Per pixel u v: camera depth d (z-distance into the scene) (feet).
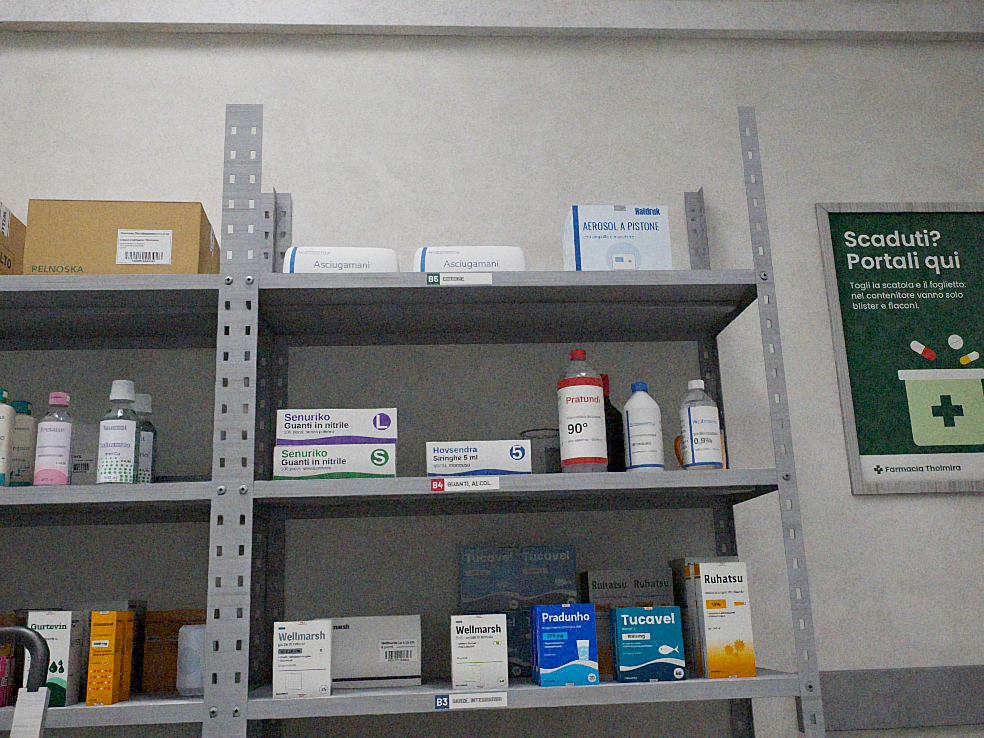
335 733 6.282
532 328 6.945
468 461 5.642
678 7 7.685
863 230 7.441
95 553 6.455
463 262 6.214
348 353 6.922
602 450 5.759
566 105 7.543
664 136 7.537
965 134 7.733
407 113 7.429
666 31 7.667
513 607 6.161
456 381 6.927
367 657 5.705
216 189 7.162
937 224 7.499
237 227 5.709
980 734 6.572
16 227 6.472
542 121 7.494
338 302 6.214
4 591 6.355
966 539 6.904
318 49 7.511
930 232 7.478
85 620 5.465
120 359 6.794
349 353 6.922
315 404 6.813
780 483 5.556
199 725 6.236
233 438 5.397
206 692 5.056
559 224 7.288
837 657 6.632
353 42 7.548
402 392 6.879
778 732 6.481
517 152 7.412
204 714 5.029
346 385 6.863
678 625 5.444
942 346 7.247
